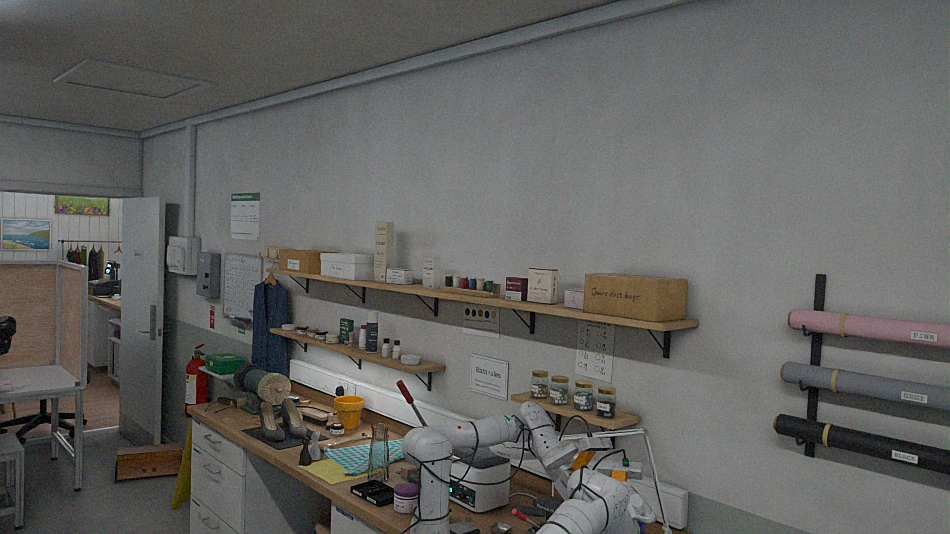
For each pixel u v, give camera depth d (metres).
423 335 2.916
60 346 4.985
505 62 2.549
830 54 1.701
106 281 8.017
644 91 2.101
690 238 1.986
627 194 2.147
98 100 4.285
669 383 2.037
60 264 4.852
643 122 2.104
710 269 1.939
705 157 1.951
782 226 1.789
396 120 3.061
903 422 1.583
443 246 2.817
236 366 4.134
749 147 1.855
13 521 3.962
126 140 5.650
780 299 1.793
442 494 1.498
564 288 2.338
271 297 3.882
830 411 1.701
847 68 1.672
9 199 9.621
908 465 1.575
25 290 4.843
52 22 2.623
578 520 1.050
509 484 2.275
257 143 4.114
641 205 2.109
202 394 4.542
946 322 1.521
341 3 2.266
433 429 1.575
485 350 2.630
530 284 2.295
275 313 3.807
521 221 2.488
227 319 4.444
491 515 2.190
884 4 1.612
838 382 1.612
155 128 5.390
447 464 1.500
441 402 2.827
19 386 4.274
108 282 8.000
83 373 4.413
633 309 1.915
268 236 4.005
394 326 3.072
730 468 1.895
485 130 2.630
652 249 2.080
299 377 3.640
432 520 1.487
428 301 2.891
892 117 1.600
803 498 1.750
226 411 3.288
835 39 1.692
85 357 4.410
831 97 1.699
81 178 5.437
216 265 4.505
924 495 1.552
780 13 1.793
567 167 2.328
